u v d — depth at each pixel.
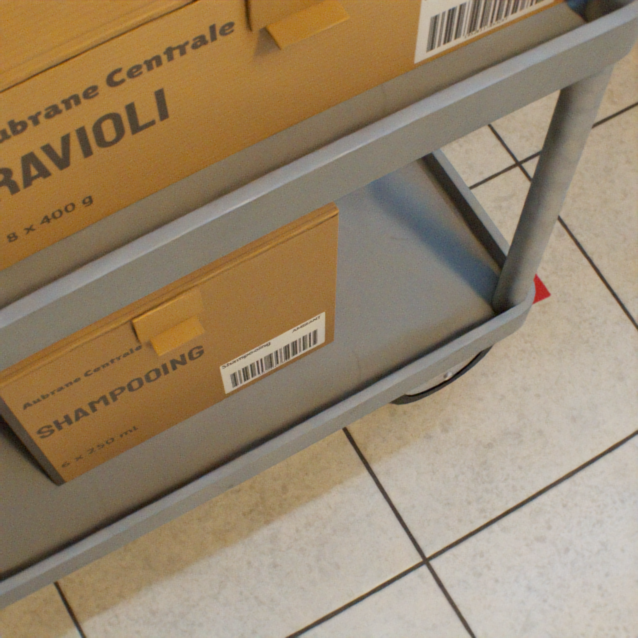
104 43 0.413
